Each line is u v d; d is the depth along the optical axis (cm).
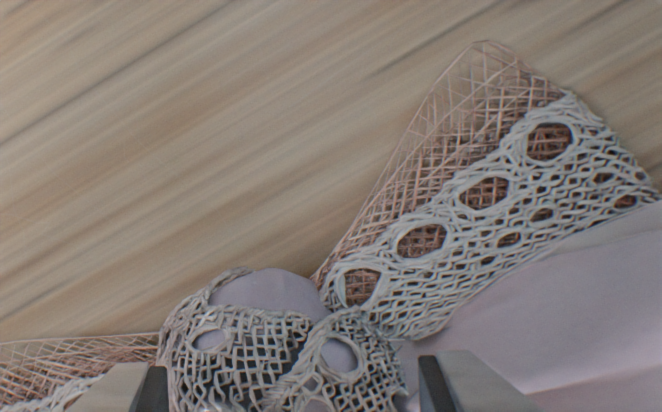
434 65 18.5
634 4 18.0
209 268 19.8
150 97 18.9
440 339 18.5
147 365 17.2
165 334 19.0
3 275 20.0
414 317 18.7
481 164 18.3
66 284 20.0
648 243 17.9
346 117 18.8
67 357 20.1
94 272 19.9
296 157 19.1
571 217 18.5
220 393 17.6
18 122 19.1
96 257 19.8
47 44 18.7
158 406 16.0
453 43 18.3
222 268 19.7
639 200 18.6
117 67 18.7
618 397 18.6
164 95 18.9
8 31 18.7
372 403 18.0
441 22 18.2
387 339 18.7
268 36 18.5
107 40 18.6
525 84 18.4
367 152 19.0
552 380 18.1
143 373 16.7
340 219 19.4
